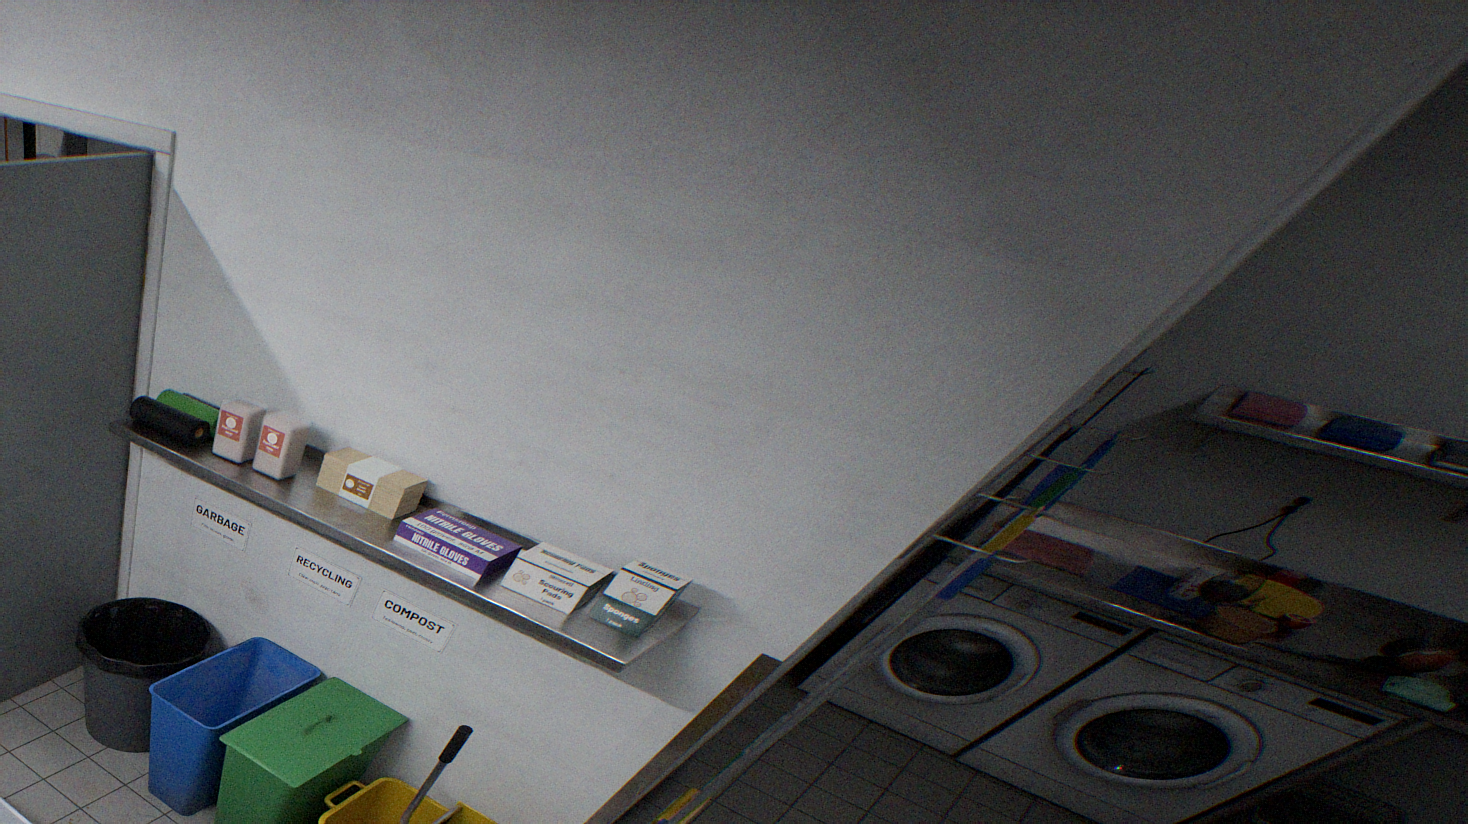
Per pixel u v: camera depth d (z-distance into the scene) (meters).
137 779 3.039
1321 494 2.755
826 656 3.899
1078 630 2.918
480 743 2.393
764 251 1.365
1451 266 2.376
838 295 1.332
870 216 1.258
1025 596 2.966
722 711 1.842
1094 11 1.025
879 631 3.342
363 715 2.506
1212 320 2.716
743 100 1.284
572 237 1.542
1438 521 2.629
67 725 3.225
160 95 1.962
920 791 3.260
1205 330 2.737
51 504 2.687
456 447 1.936
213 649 3.043
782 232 1.337
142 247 2.227
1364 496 2.700
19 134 3.065
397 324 1.870
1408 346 2.494
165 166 2.043
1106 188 1.093
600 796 2.202
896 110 1.182
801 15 1.194
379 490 1.991
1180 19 0.988
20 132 3.062
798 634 1.649
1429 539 2.659
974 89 1.123
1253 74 0.975
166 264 2.224
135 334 2.422
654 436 1.632
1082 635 2.919
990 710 3.230
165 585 3.030
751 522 1.597
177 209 2.104
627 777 2.111
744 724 3.493
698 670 1.830
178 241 2.156
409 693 2.478
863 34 1.164
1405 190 2.360
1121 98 1.047
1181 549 3.016
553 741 2.209
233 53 1.788
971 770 3.371
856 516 1.477
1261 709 2.702
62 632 3.225
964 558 2.962
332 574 2.423
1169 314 1.400
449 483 2.000
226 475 2.128
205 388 2.371
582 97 1.418
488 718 2.321
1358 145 1.309
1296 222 2.509
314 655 2.678
